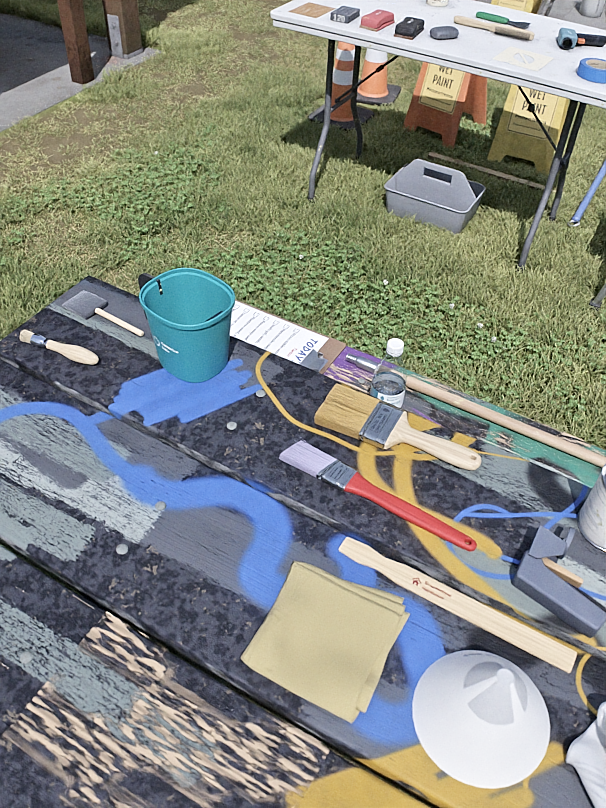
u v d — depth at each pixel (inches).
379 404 40.80
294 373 43.61
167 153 121.91
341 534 35.62
